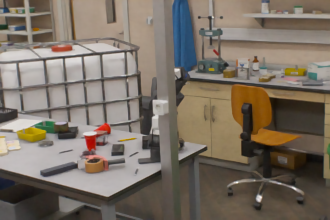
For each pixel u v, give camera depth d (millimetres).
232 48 5622
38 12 6931
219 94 5079
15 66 4661
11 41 7278
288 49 5269
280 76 4995
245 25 5479
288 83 4722
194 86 5223
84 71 4801
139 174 2982
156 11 2804
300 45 5190
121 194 2791
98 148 3452
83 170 3083
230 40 5615
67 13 6959
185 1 5735
